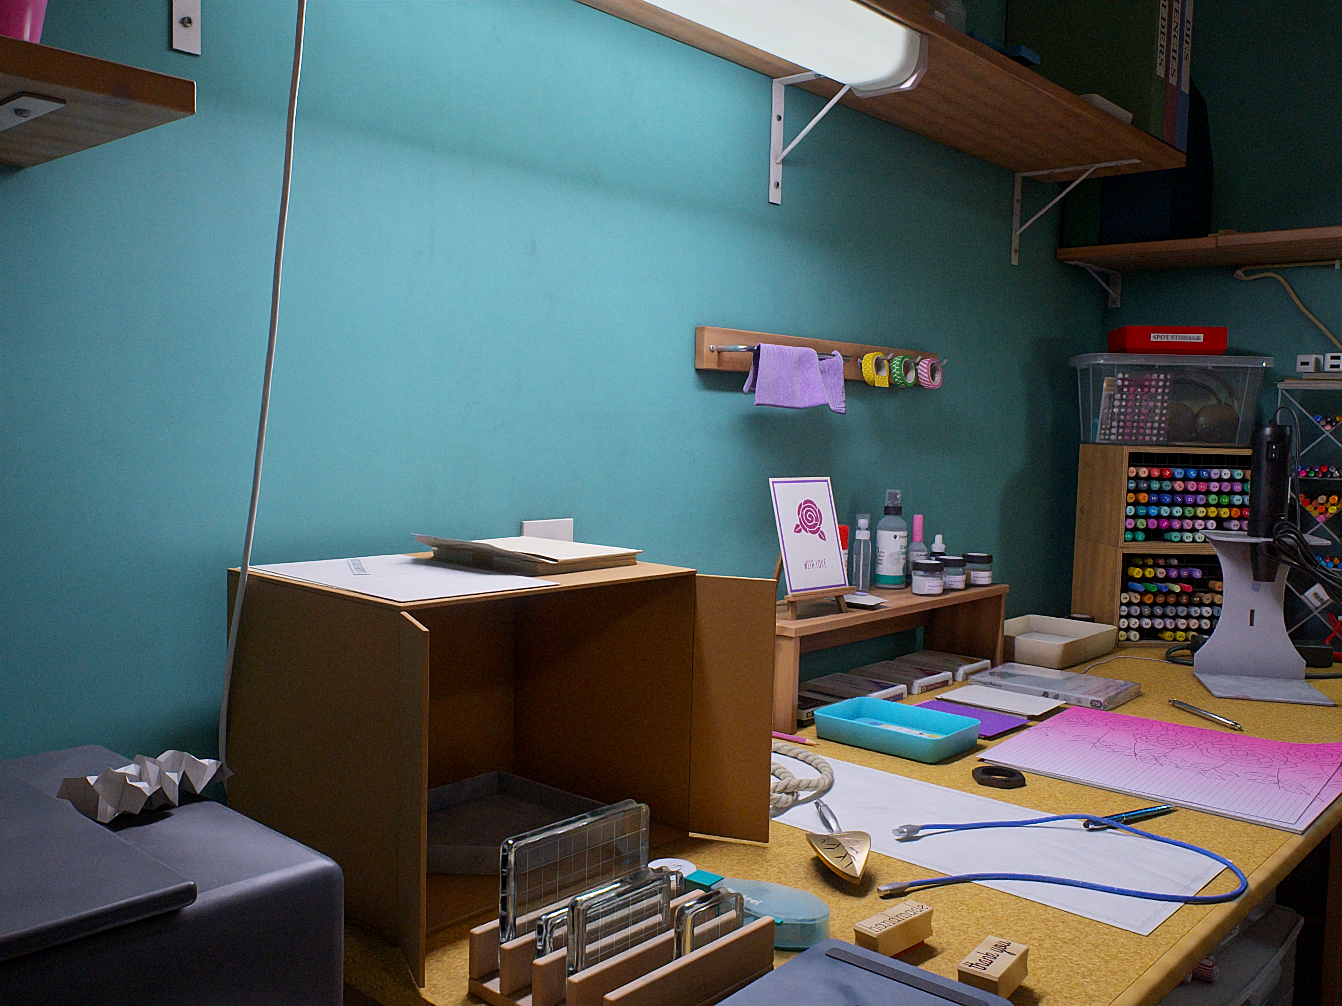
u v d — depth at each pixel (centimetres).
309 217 99.3
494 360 115.2
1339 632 186.3
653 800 102.3
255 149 95.3
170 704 93.0
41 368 84.2
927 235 175.6
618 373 128.3
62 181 84.5
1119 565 190.6
